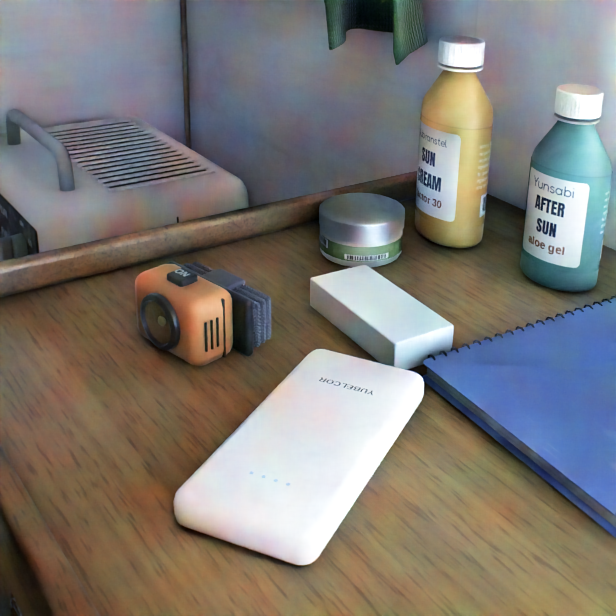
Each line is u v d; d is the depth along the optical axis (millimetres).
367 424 430
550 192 591
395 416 439
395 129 887
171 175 922
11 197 889
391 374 472
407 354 502
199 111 1229
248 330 504
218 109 1182
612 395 472
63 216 821
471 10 771
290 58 1017
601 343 522
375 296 546
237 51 1112
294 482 388
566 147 582
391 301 541
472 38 647
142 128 1061
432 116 646
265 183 1118
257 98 1094
